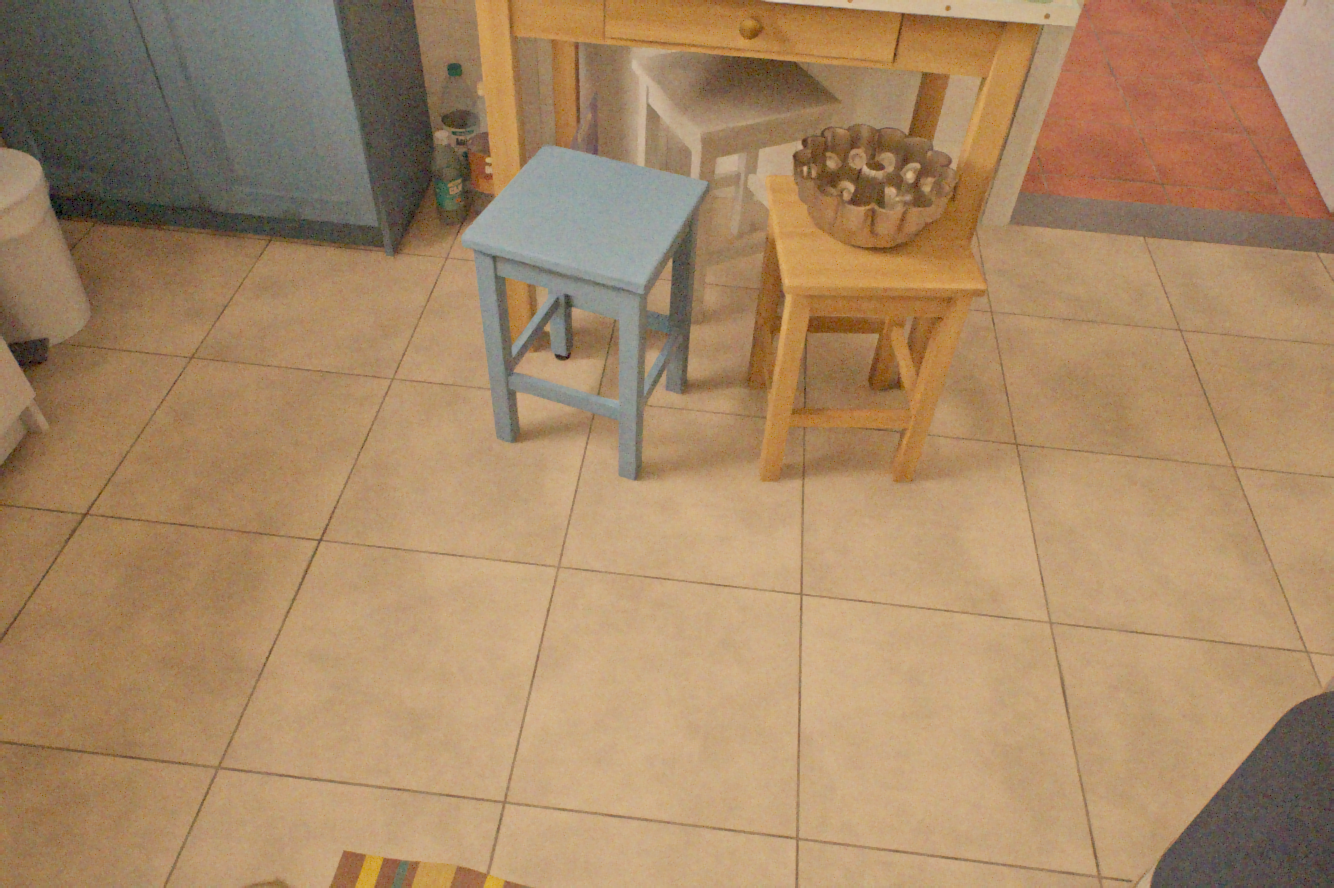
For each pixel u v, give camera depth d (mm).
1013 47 1452
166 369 1911
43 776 1350
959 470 1813
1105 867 1323
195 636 1508
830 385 1958
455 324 2039
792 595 1606
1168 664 1545
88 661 1472
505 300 1602
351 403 1868
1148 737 1457
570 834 1323
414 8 2156
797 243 1511
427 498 1715
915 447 1719
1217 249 2341
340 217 2103
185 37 1853
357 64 1877
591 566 1629
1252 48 3117
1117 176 2553
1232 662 1553
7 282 1810
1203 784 1411
